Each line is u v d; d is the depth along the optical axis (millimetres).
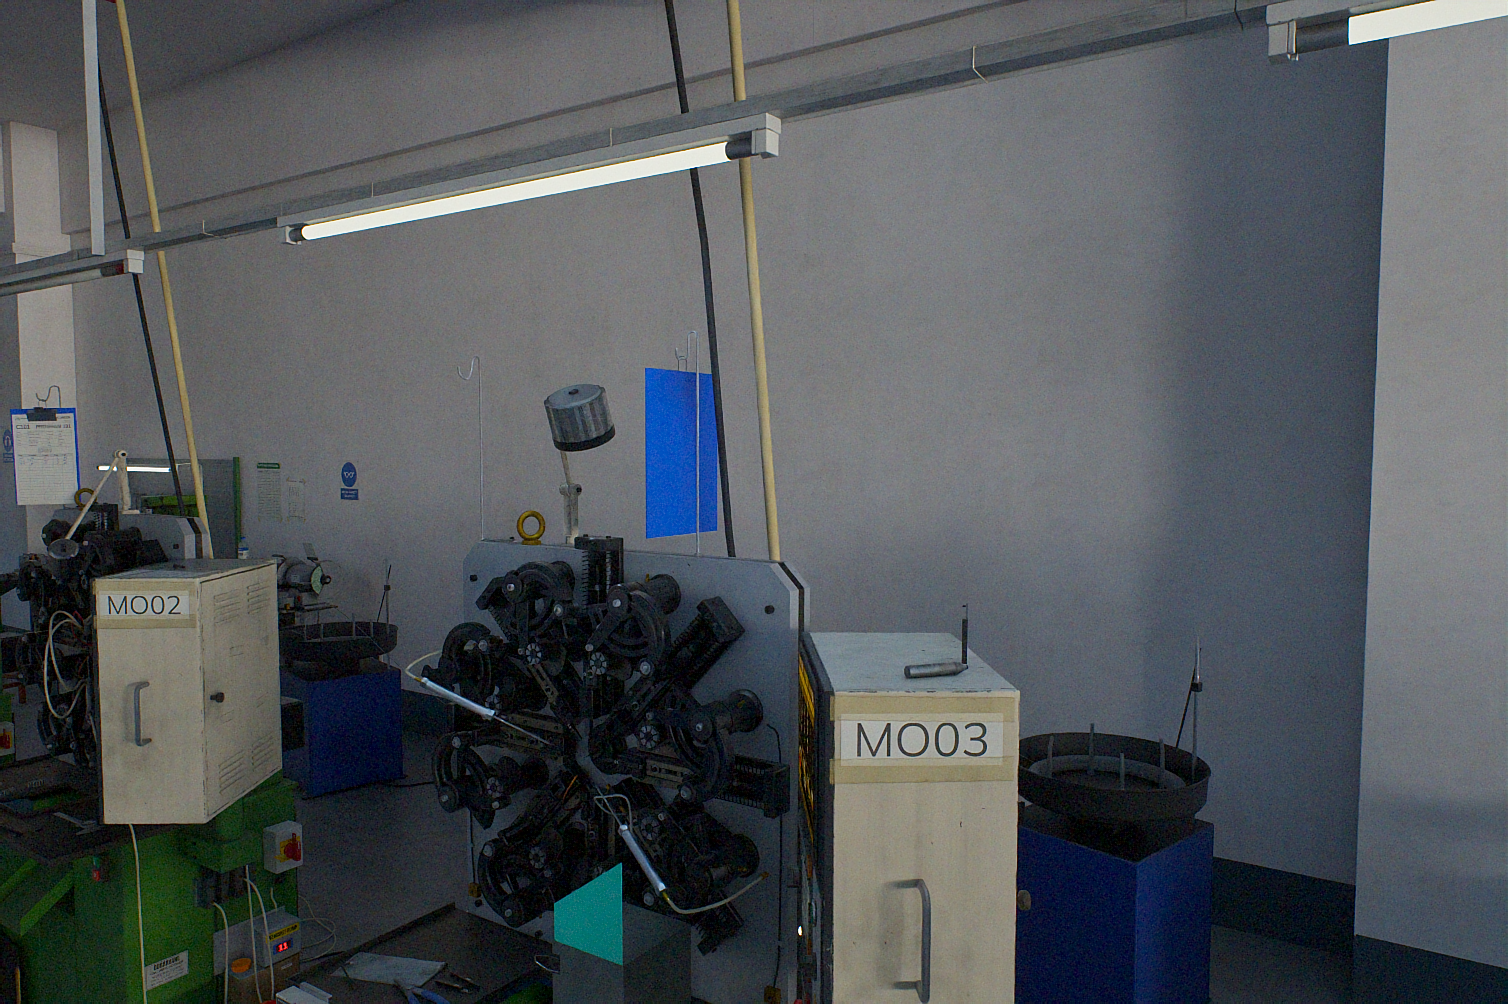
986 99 4347
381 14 6396
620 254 5509
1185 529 3992
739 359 5115
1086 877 3175
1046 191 4225
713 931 1898
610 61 5390
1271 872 3883
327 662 5571
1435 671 3210
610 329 5574
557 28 5585
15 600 8987
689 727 1804
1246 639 3891
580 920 1620
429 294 6382
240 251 7516
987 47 1314
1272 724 3856
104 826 2875
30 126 8695
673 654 1969
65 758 3477
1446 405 3159
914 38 4513
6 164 8652
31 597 3301
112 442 8734
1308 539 3758
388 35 6369
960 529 4509
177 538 2996
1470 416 3127
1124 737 3648
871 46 4630
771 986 1893
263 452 7482
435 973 2074
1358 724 3699
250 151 7260
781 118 1532
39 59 7215
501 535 6131
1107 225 4097
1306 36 1123
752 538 5125
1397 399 3229
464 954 2157
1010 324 4338
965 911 1381
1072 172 4163
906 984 1386
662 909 1859
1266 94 3761
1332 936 3780
